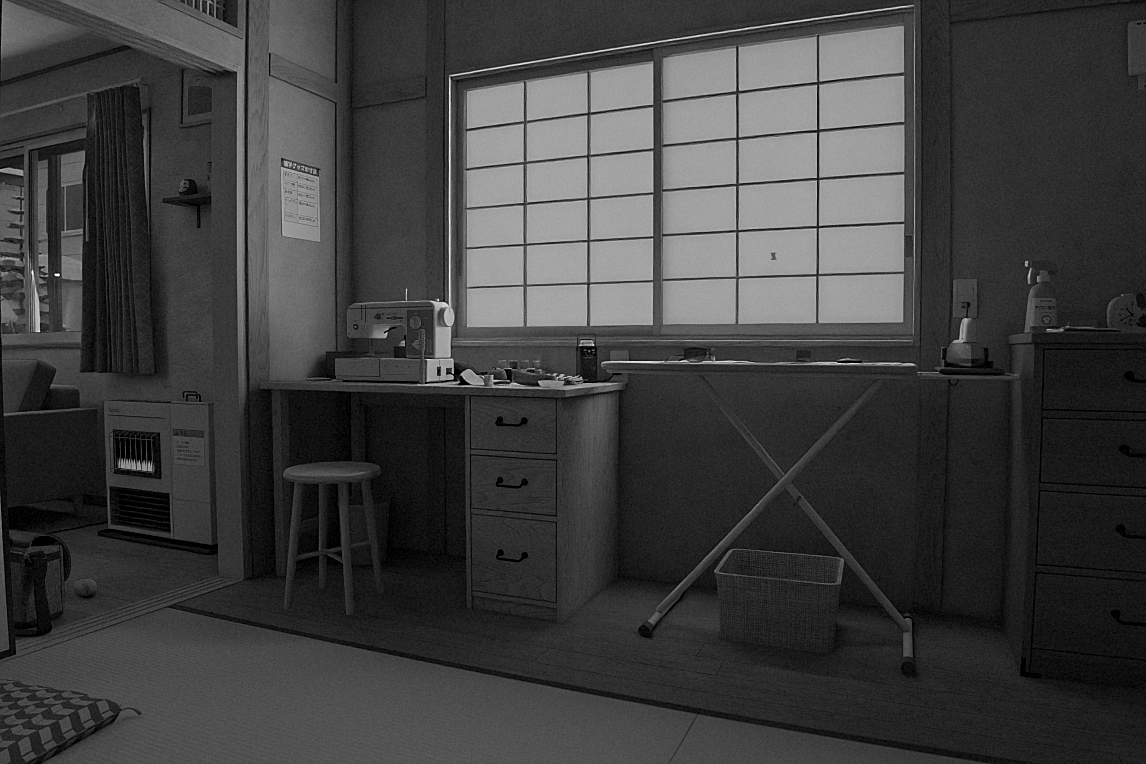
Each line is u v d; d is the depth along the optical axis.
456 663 2.029
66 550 2.324
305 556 2.427
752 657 2.067
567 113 2.917
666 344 2.698
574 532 2.411
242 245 2.710
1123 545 1.810
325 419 3.131
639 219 2.821
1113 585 1.821
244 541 2.737
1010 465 2.226
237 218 2.680
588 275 2.893
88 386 3.989
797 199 2.561
